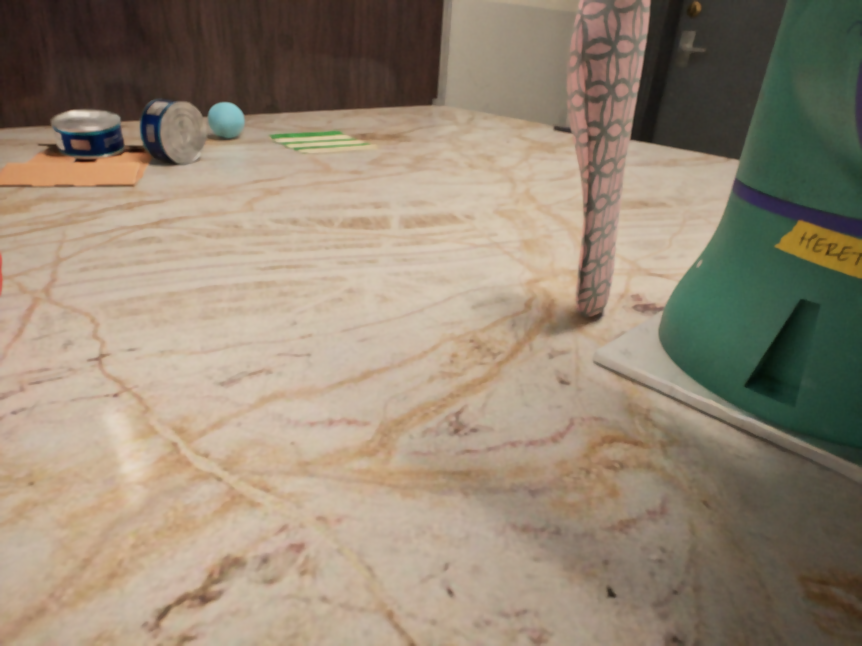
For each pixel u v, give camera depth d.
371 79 1.487
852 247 0.307
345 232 0.621
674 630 0.227
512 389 0.370
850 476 0.313
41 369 0.355
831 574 0.256
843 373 0.317
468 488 0.288
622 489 0.295
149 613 0.218
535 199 0.799
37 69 0.991
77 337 0.391
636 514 0.280
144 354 0.378
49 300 0.436
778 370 0.356
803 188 0.318
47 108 1.021
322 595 0.229
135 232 0.578
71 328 0.401
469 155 1.045
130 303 0.441
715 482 0.305
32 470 0.279
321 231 0.618
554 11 2.136
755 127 0.354
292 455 0.301
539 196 0.815
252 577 0.235
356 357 0.392
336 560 0.245
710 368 0.364
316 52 1.350
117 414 0.321
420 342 0.417
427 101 1.651
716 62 2.589
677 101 2.745
